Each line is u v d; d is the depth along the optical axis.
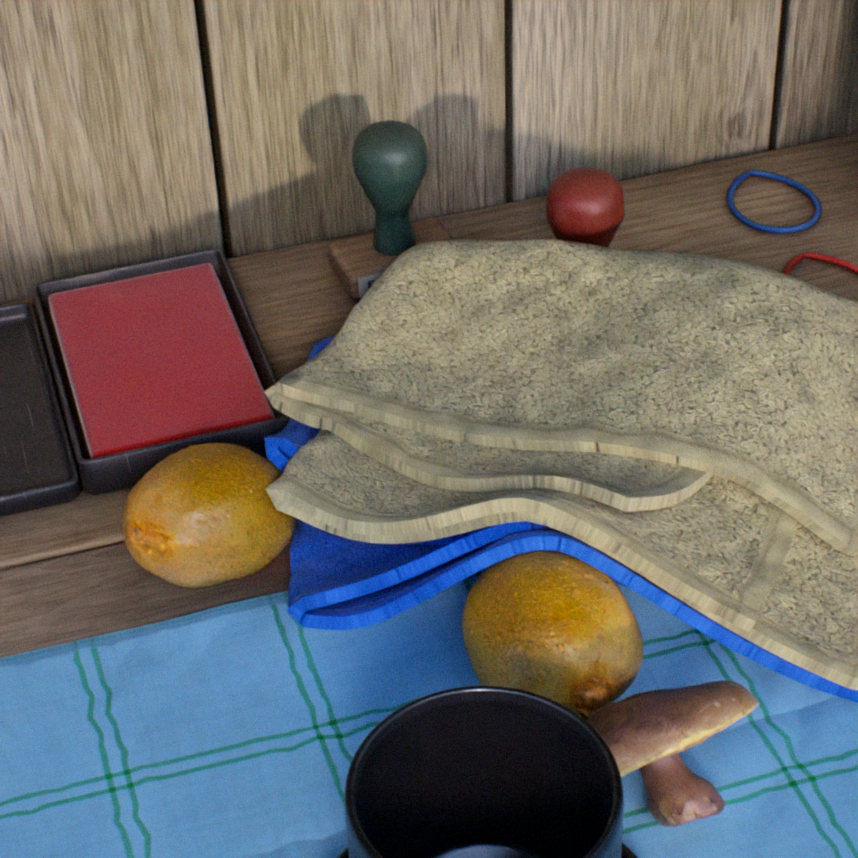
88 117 0.689
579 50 0.736
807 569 0.568
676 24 0.743
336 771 0.534
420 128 0.735
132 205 0.717
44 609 0.590
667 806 0.501
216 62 0.691
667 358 0.596
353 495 0.573
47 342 0.671
